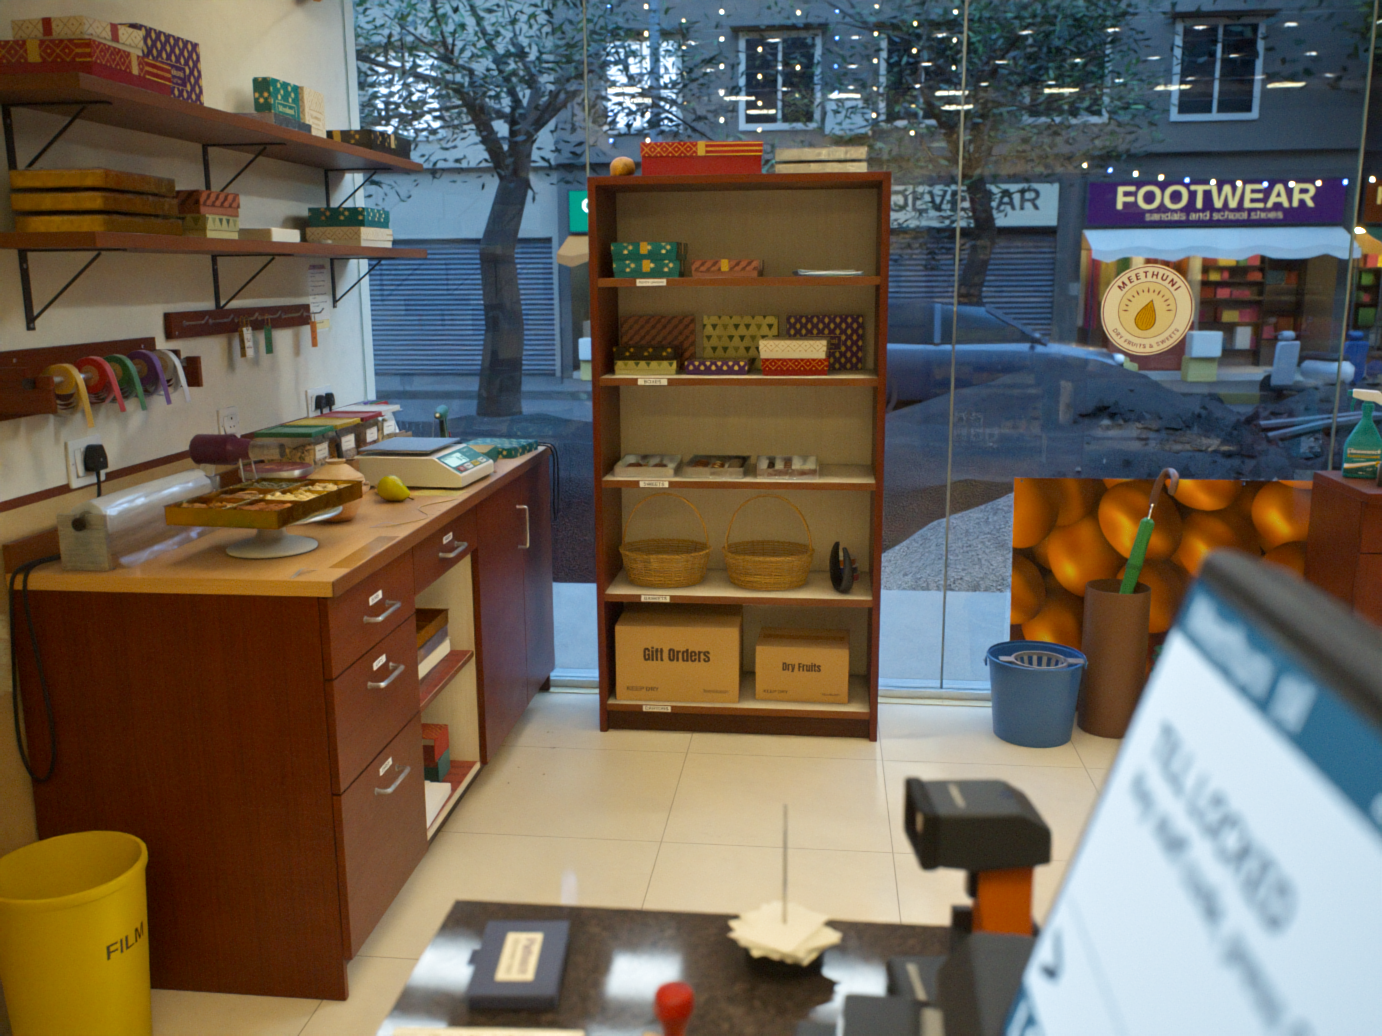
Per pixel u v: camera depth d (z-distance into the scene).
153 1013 2.456
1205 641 0.473
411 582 2.792
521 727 3.988
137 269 2.838
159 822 2.458
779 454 4.059
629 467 3.806
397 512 2.971
